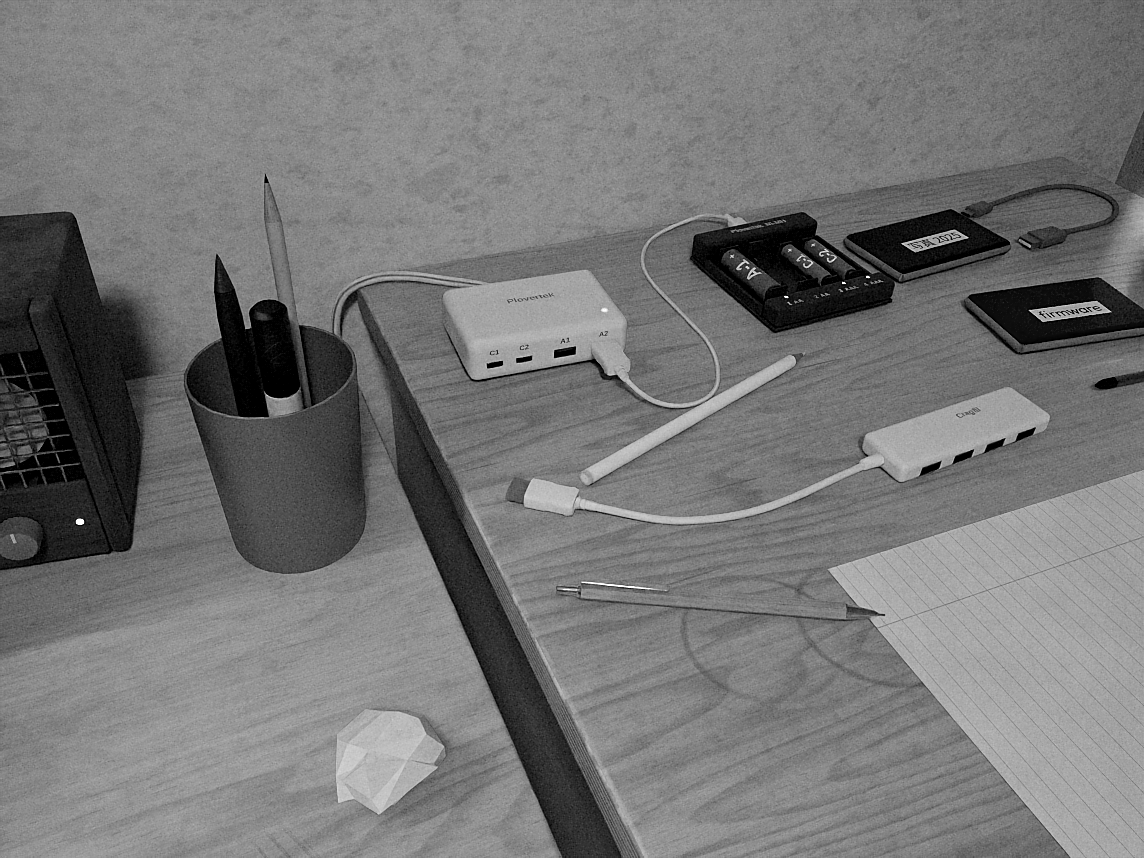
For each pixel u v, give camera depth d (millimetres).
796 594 442
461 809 377
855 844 351
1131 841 355
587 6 607
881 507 490
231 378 437
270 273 625
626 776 368
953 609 438
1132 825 360
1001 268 686
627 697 396
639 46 636
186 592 457
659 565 453
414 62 585
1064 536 477
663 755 376
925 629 428
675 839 350
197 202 582
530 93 625
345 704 412
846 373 580
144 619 444
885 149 768
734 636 422
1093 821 361
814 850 349
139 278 594
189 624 443
